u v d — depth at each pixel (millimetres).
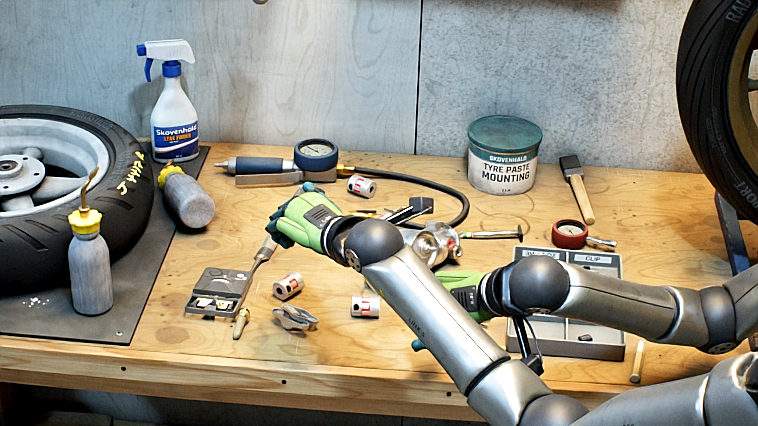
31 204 2128
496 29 2347
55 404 2850
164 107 2356
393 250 1680
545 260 1670
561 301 1675
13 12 2398
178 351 1940
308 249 2188
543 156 2464
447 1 2329
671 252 2214
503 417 1563
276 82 2431
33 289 2050
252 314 2026
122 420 2841
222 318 2014
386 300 1671
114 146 2211
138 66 2435
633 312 1752
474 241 2225
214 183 2363
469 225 2268
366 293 2084
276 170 2368
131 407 2836
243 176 2335
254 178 2340
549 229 2265
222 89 2446
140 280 2083
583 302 1695
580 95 2398
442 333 1619
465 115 2435
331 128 2469
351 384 1917
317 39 2383
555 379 1911
